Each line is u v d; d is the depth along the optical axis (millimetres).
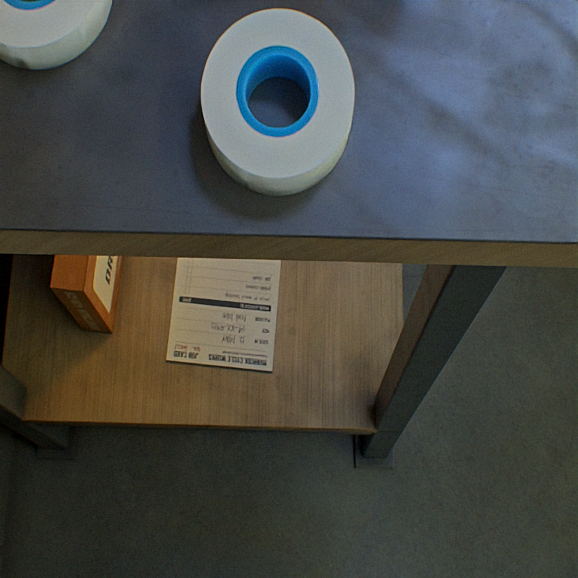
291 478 1285
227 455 1294
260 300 1120
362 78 450
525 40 456
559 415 1309
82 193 433
